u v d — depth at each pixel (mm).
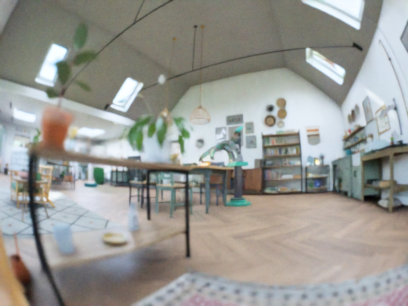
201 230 1742
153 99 6393
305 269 741
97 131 8290
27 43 1762
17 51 1620
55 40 2427
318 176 4208
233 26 3727
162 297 566
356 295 328
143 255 1020
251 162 5610
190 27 3778
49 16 1799
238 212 2664
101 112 5009
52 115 471
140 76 5291
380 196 1910
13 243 435
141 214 2308
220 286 693
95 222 1552
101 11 2622
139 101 5999
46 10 1597
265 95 5660
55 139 496
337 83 3591
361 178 2230
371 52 1655
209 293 629
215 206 3274
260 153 5510
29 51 1962
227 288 671
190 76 6359
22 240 548
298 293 526
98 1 2274
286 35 3617
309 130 4820
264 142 5495
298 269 763
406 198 1088
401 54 847
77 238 640
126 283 631
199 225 1939
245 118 5901
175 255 1087
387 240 634
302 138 4928
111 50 3921
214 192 6046
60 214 1472
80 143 8944
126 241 773
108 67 4244
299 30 3013
